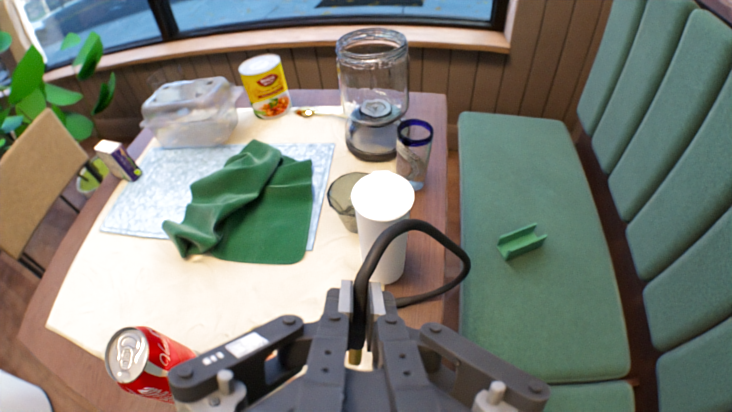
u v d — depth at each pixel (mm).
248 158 464
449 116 1448
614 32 675
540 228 721
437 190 448
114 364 189
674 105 467
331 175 477
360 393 87
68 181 718
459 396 106
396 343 107
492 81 1270
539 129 962
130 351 197
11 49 1341
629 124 641
